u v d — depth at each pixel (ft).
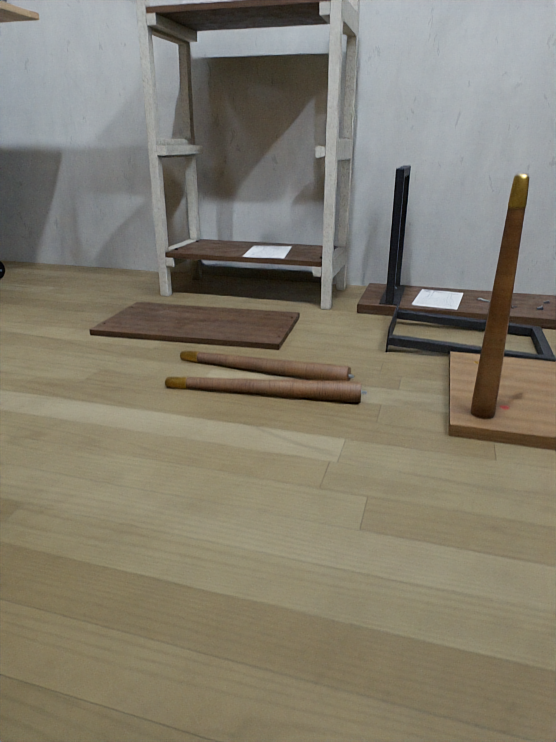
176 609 2.090
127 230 7.534
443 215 6.316
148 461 3.063
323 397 3.749
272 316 5.446
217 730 1.659
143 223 7.426
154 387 3.994
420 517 2.609
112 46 6.658
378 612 2.079
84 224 7.689
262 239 7.037
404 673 1.839
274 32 6.099
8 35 6.975
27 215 7.898
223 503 2.707
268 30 6.109
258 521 2.579
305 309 5.889
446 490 2.813
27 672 1.839
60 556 2.357
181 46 6.117
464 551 2.392
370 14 5.777
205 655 1.902
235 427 3.433
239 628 2.009
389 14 5.729
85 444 3.235
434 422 3.502
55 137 7.318
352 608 2.097
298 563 2.321
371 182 6.403
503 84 5.677
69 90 7.019
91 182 7.416
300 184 6.642
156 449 3.184
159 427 3.431
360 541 2.450
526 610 2.090
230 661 1.880
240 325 5.173
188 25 5.792
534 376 3.985
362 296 5.993
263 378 4.152
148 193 7.243
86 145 7.236
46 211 7.784
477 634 1.987
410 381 4.107
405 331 5.205
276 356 4.583
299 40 6.059
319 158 6.466
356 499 2.740
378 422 3.500
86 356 4.572
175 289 6.685
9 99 7.300
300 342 4.909
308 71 6.150
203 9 5.108
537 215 6.042
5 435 3.332
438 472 2.968
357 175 6.417
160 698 1.754
